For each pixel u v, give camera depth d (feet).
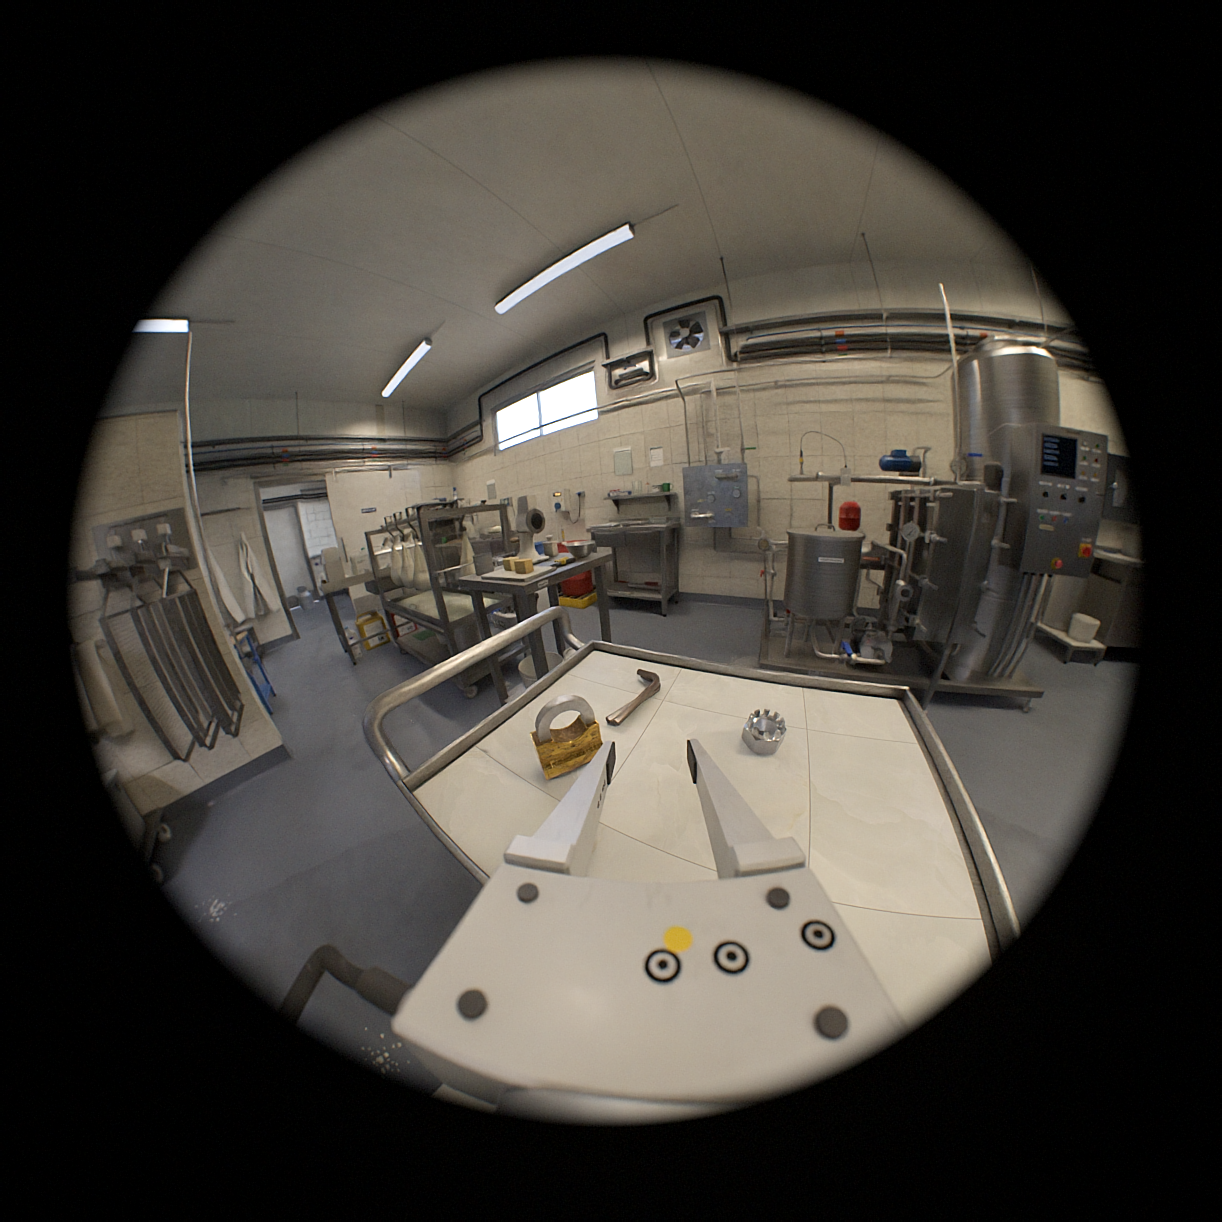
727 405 7.263
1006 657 2.467
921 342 3.669
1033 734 1.715
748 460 7.517
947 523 2.632
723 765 0.866
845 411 5.598
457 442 13.826
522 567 3.284
